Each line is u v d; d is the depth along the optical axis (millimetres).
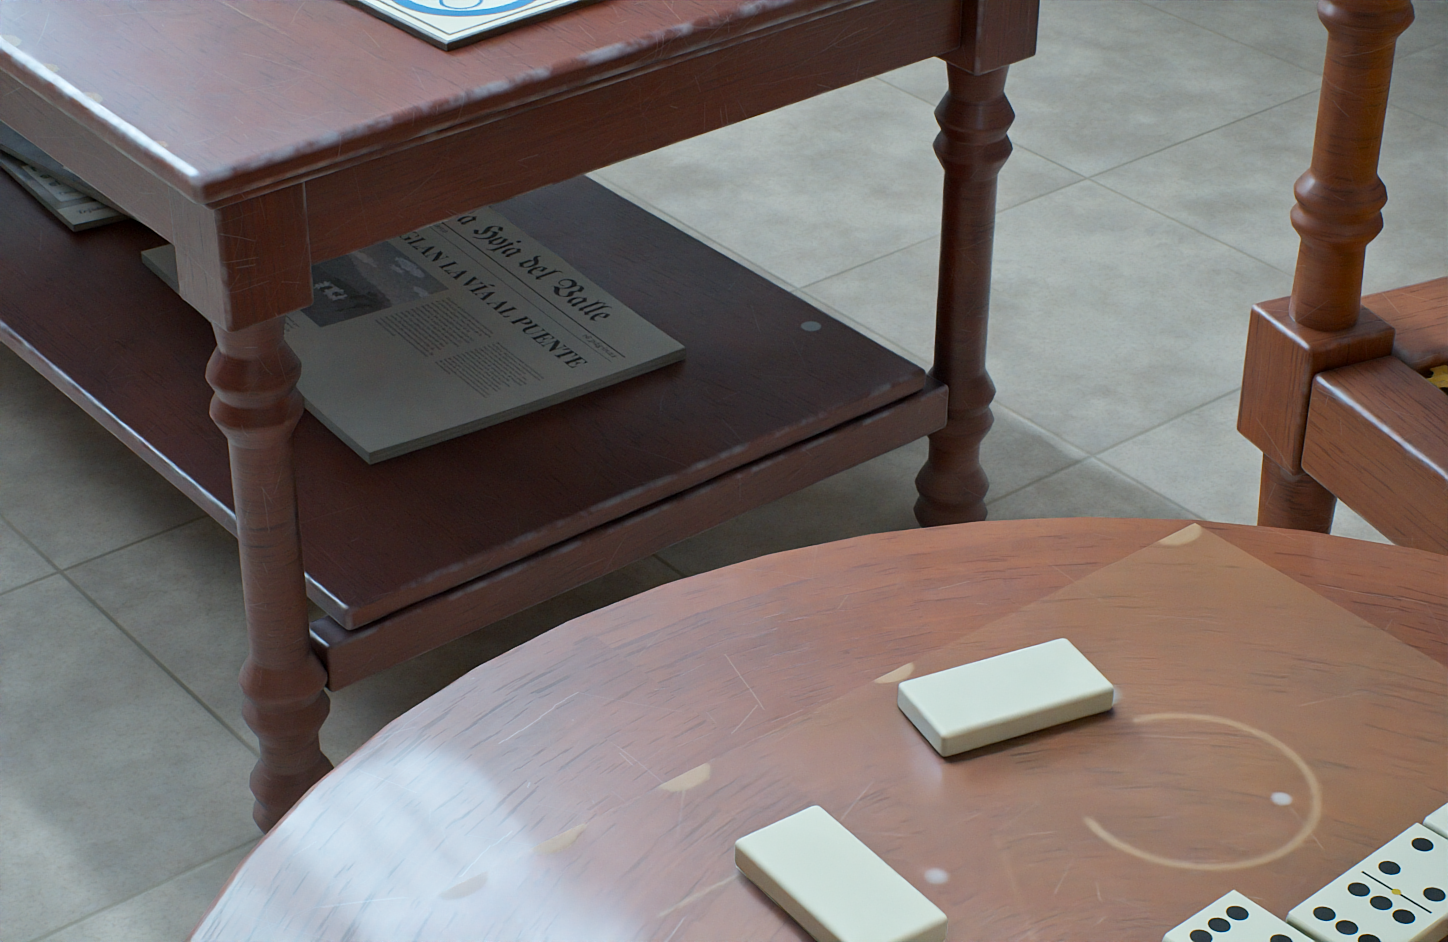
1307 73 2385
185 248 1294
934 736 657
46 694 1620
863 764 655
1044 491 1810
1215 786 648
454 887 617
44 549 1751
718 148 2257
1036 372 1943
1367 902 601
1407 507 1030
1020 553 732
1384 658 691
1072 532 741
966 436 1678
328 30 1340
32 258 1766
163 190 1324
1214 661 690
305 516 1507
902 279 2062
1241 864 624
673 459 1557
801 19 1409
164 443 1572
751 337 1677
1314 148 1048
